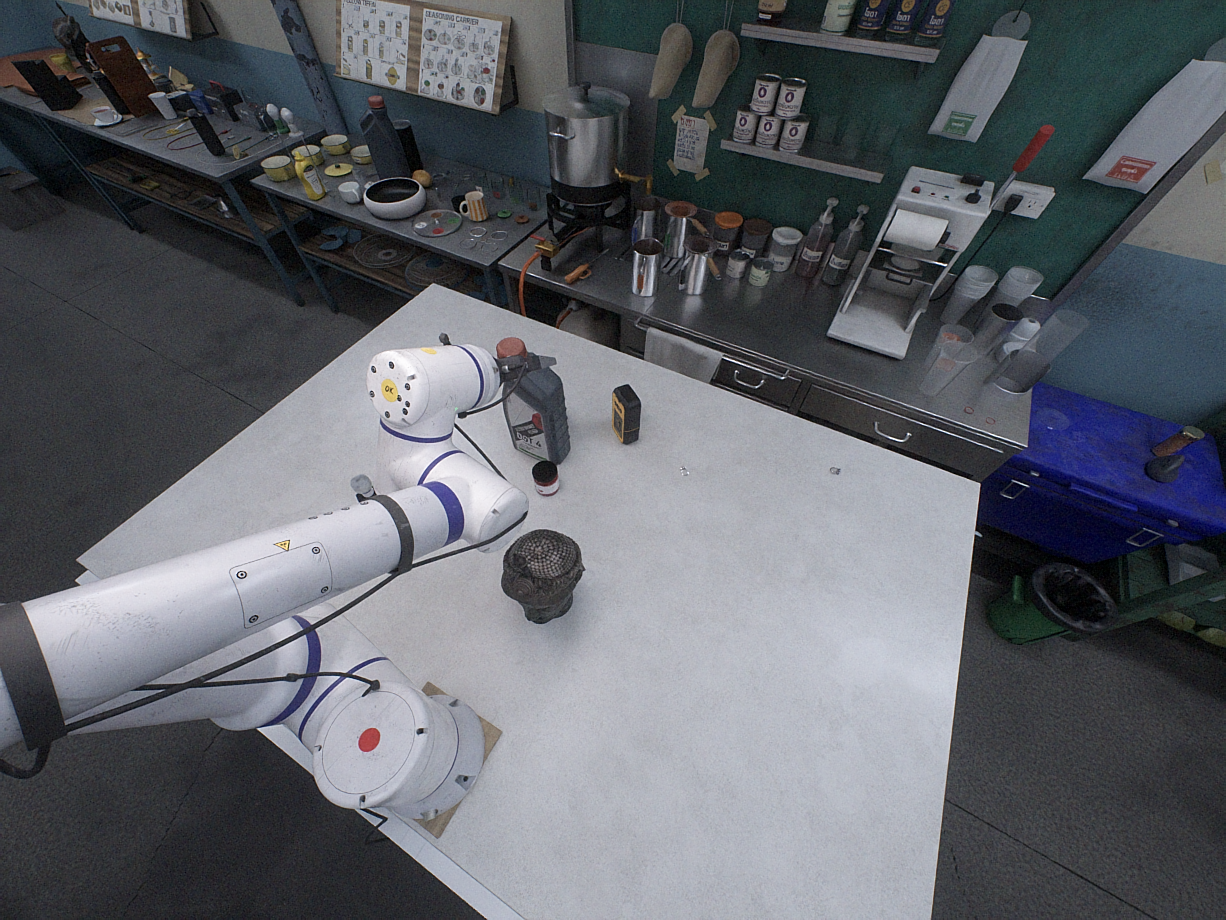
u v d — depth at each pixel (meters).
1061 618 1.584
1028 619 1.712
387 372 0.591
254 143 2.641
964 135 1.342
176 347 2.865
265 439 1.338
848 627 1.028
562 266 1.854
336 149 2.525
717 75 1.470
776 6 1.294
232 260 3.402
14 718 0.286
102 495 2.259
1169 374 1.648
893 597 1.066
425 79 2.100
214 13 2.641
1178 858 1.476
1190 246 1.403
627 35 1.612
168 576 0.359
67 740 1.674
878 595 1.069
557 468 1.275
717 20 1.465
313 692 0.682
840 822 0.834
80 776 1.612
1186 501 1.411
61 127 3.891
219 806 1.561
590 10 1.614
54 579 2.018
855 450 1.305
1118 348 1.666
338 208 2.223
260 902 1.425
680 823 0.834
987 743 1.652
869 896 0.778
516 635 1.021
